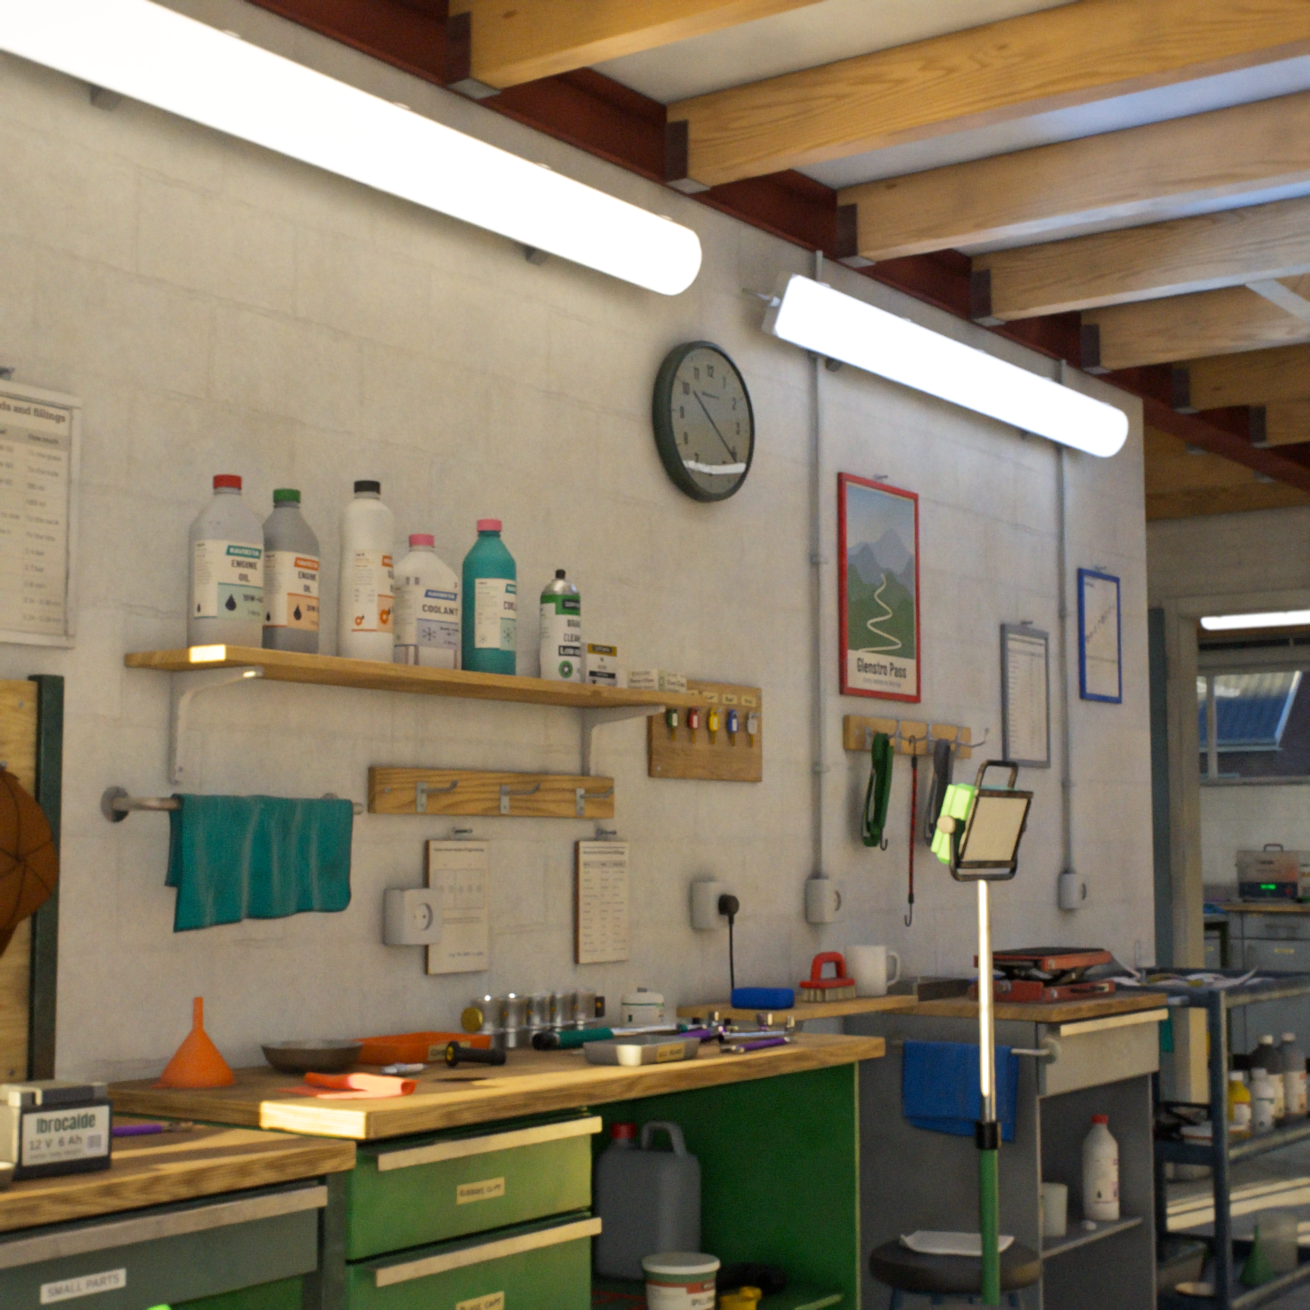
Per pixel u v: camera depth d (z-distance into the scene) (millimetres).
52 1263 1992
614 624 3702
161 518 2867
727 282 4063
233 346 2994
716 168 3817
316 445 3119
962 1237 3892
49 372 2726
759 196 4282
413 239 3322
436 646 3118
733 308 4075
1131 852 5508
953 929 4676
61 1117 2085
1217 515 7724
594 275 3710
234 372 2992
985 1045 3415
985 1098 3408
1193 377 5843
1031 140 4100
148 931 2810
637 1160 3476
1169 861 7632
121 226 2838
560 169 3646
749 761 4006
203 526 2778
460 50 3369
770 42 3602
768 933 4056
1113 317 5336
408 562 3117
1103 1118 4417
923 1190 4134
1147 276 4635
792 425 4231
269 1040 2977
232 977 2927
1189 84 3802
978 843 3410
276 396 3058
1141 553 5673
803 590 4231
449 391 3373
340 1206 2316
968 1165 4083
